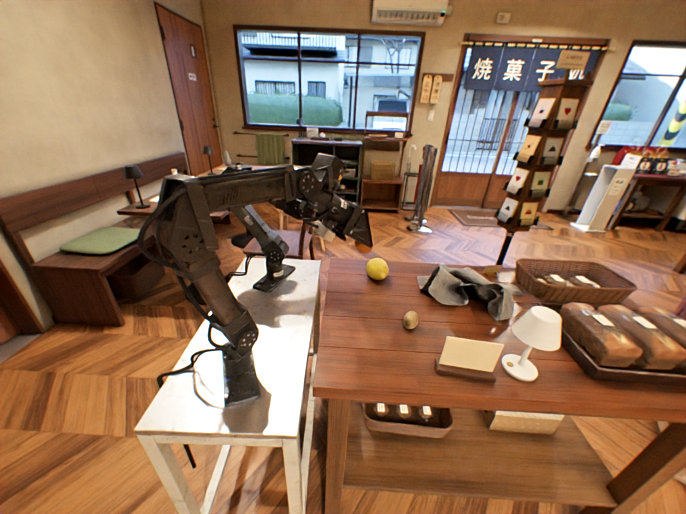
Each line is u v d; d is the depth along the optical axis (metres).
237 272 1.073
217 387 0.641
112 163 2.185
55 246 1.788
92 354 1.609
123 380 1.468
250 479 1.103
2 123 1.482
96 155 2.043
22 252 1.571
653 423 1.372
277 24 3.355
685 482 1.142
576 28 3.257
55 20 1.716
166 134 2.807
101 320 1.792
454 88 3.580
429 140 3.895
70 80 1.826
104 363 1.558
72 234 1.896
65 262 1.650
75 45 1.846
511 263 2.800
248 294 0.958
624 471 0.876
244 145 4.029
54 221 1.774
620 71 3.429
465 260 2.818
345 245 3.019
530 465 0.982
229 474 1.115
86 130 1.956
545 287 0.919
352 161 3.863
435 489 0.908
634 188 3.507
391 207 3.996
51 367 1.522
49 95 1.705
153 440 0.567
